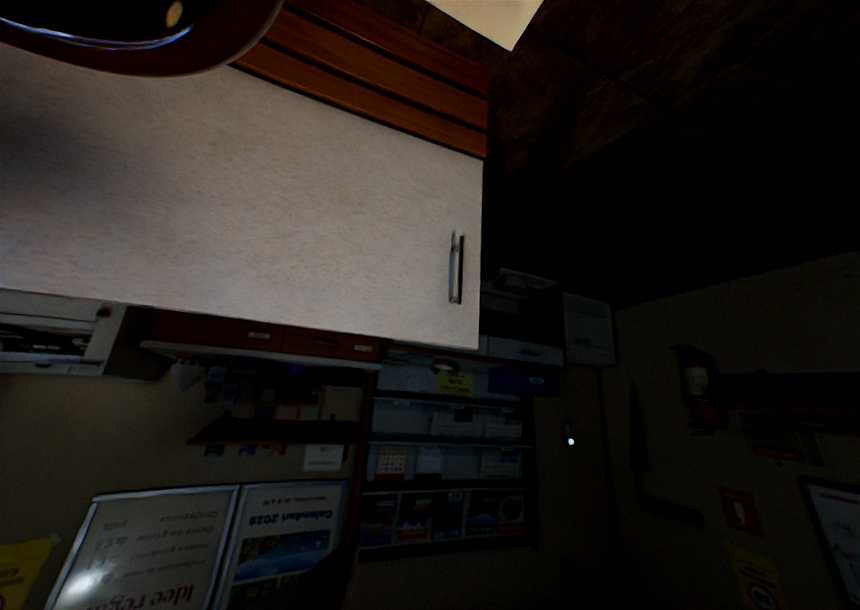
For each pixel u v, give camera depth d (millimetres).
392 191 764
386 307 688
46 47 128
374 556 1967
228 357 1599
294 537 1854
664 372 2605
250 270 611
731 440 2201
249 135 674
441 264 763
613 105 1219
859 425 1802
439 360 2069
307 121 729
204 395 1843
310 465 1893
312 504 1921
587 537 2631
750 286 2246
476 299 774
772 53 1070
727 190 1628
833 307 1941
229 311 582
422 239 761
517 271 2368
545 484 2592
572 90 1171
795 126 1304
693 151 1409
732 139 1353
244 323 1541
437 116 846
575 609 103
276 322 610
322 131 736
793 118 1273
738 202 1710
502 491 2357
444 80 901
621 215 1845
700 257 2259
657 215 1832
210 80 674
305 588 85
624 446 2790
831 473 1864
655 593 2468
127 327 1357
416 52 871
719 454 2243
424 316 715
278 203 661
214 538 1725
